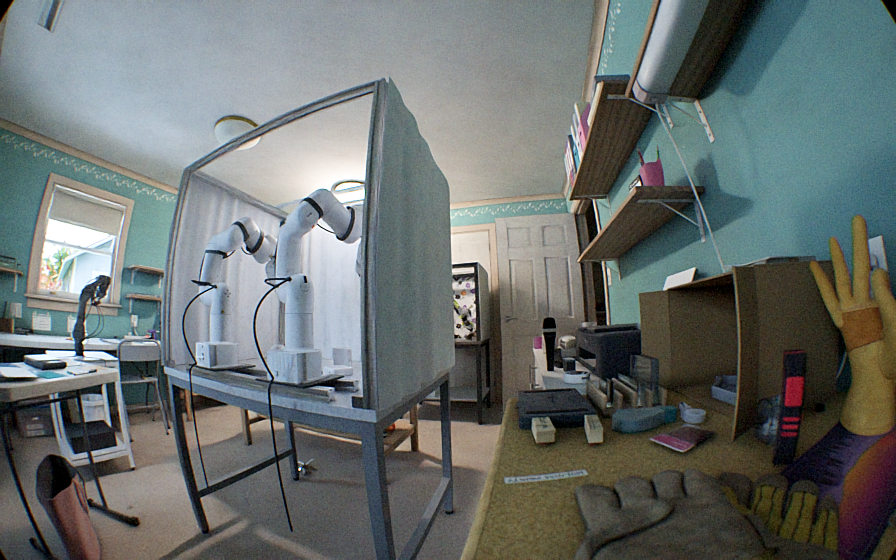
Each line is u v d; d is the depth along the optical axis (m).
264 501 1.071
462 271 3.125
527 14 1.033
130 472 0.832
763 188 0.392
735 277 0.248
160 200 2.117
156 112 1.200
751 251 0.470
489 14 1.053
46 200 0.814
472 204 3.503
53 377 0.335
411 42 1.232
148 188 1.950
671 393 0.487
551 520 0.194
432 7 1.012
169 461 1.136
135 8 0.432
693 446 0.247
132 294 1.700
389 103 0.666
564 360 0.905
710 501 0.117
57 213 0.965
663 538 0.102
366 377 0.575
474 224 3.479
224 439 1.706
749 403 0.233
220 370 0.712
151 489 0.797
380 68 1.406
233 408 2.498
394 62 1.370
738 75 0.351
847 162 0.140
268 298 1.434
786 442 0.136
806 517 0.053
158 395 1.549
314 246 1.543
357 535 0.946
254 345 1.315
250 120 1.635
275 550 0.741
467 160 2.536
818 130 0.186
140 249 1.919
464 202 3.489
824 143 0.182
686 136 0.674
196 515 0.697
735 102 0.401
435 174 1.139
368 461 0.561
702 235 0.690
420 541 0.724
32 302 0.728
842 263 0.136
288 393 0.629
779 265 0.245
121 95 0.885
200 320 0.990
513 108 1.808
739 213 0.500
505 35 1.185
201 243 1.013
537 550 0.158
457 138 2.189
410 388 0.716
